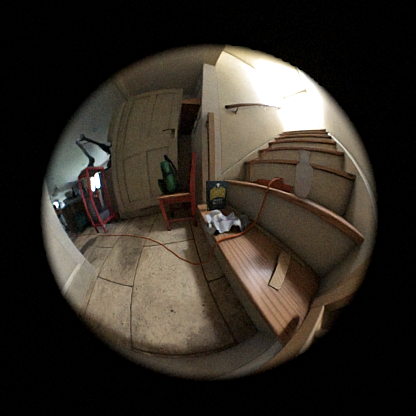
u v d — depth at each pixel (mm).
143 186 668
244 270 157
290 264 124
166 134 498
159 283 219
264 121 376
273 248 202
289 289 61
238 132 428
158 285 208
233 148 495
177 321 78
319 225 72
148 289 171
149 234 530
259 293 90
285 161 242
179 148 868
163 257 363
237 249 226
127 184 569
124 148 342
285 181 299
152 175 672
